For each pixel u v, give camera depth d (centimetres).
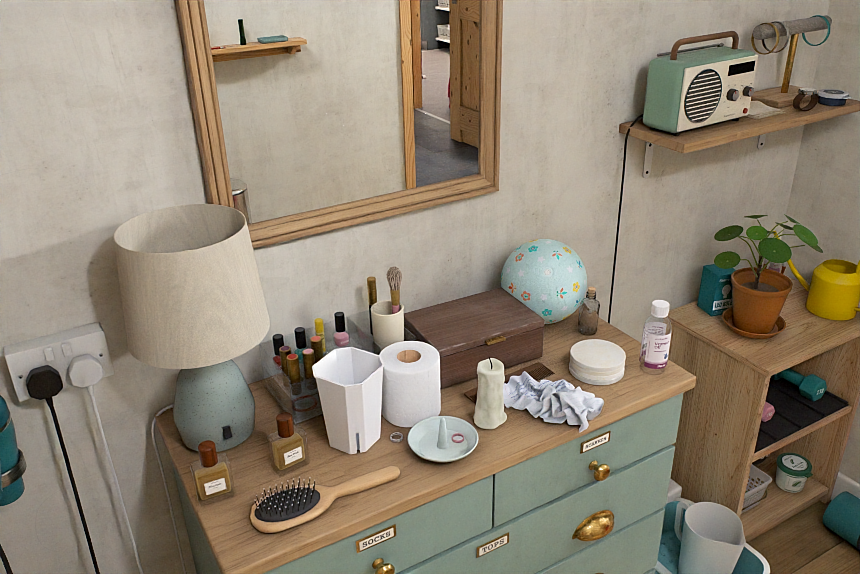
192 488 118.6
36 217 115.8
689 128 158.9
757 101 178.2
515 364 146.1
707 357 191.5
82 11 108.3
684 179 187.5
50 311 122.3
